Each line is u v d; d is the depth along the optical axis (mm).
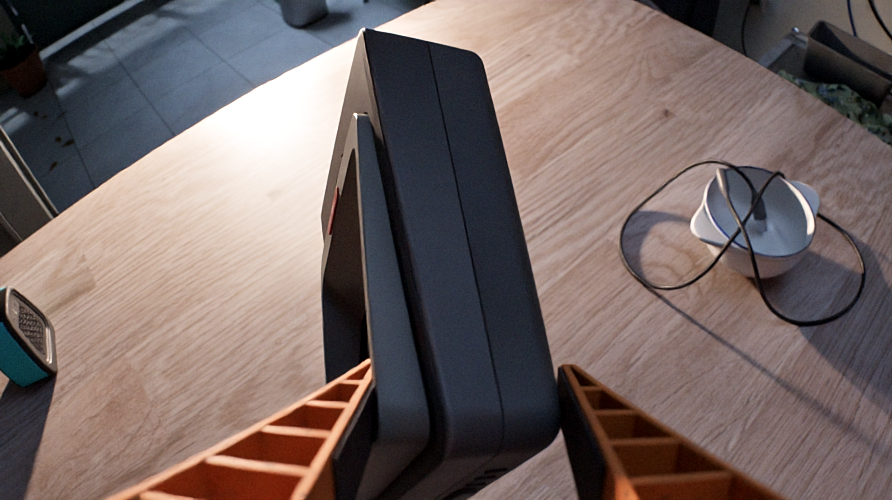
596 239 629
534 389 140
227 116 807
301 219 670
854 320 538
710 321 555
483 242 161
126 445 496
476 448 132
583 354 543
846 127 736
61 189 2033
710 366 524
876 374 495
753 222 619
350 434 110
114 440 499
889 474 429
